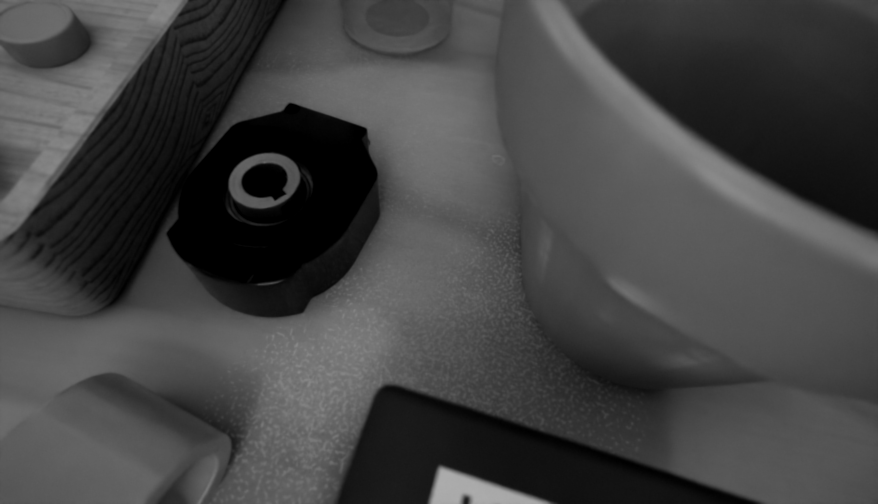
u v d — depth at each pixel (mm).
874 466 169
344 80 250
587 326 137
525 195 136
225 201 173
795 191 169
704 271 71
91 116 148
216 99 220
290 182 169
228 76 227
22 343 170
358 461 96
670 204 68
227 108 235
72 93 221
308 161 181
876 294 58
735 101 172
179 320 178
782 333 71
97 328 175
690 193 64
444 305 188
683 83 173
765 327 72
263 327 179
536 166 93
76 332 173
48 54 223
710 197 62
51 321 175
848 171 154
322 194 174
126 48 165
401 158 225
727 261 67
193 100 200
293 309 177
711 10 154
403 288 191
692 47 163
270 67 252
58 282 149
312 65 255
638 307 89
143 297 182
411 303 188
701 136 185
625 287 87
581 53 70
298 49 261
